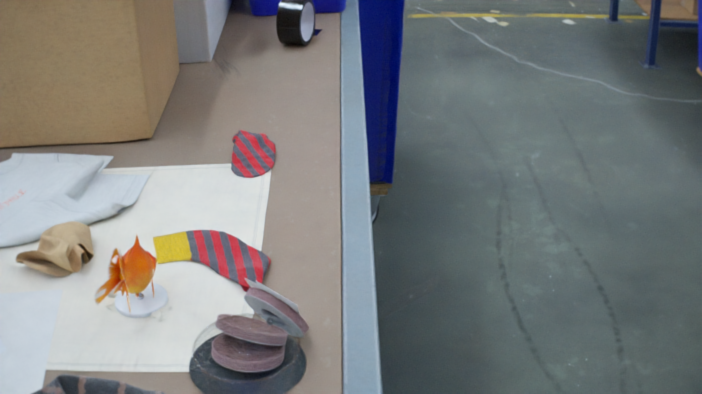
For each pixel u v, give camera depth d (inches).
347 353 36.90
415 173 122.98
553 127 134.87
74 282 41.47
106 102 52.83
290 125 55.99
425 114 139.58
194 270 42.27
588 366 87.07
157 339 37.72
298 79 62.51
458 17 180.69
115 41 50.80
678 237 107.13
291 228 45.44
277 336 35.16
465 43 167.17
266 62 65.57
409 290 99.48
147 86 53.24
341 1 74.55
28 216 46.15
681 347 88.71
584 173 122.02
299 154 52.51
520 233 109.09
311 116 57.07
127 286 38.51
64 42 50.65
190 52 65.51
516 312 95.37
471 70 155.25
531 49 164.23
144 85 52.48
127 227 45.78
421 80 151.58
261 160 51.48
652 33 153.27
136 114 53.37
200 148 53.56
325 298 40.22
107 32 50.48
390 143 104.09
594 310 95.07
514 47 165.17
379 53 97.82
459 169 123.71
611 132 133.16
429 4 188.52
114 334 38.01
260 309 37.23
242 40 69.97
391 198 117.23
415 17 180.95
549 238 107.92
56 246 41.65
